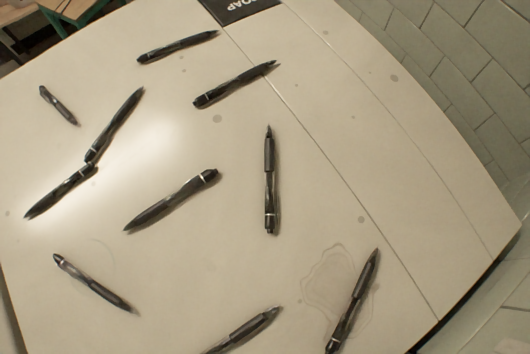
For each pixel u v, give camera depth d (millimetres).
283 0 481
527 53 468
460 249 336
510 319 241
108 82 419
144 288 320
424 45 709
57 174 367
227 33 452
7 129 393
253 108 401
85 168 357
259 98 407
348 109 403
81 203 353
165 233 343
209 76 420
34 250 329
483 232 343
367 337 303
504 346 190
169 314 311
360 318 311
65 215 347
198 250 337
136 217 338
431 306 313
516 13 452
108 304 311
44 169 369
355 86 417
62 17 1080
